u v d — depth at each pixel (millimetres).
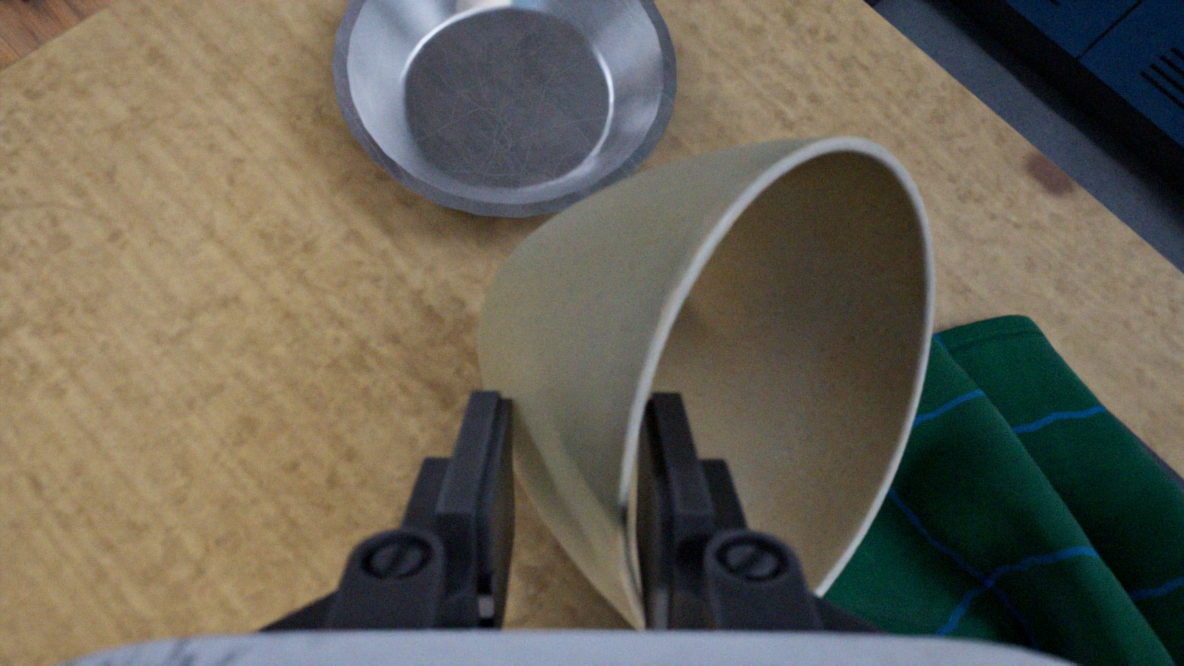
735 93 282
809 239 179
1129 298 272
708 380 204
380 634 67
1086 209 281
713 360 204
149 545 219
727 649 65
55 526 218
